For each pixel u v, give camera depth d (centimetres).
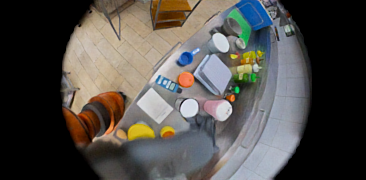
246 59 55.8
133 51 110.4
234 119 44.6
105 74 94.8
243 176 30.3
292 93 36.1
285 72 49.7
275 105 47.4
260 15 54.5
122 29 99.6
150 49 119.7
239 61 61.6
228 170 30.4
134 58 111.6
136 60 112.9
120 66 104.1
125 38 103.6
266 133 41.4
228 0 193.4
